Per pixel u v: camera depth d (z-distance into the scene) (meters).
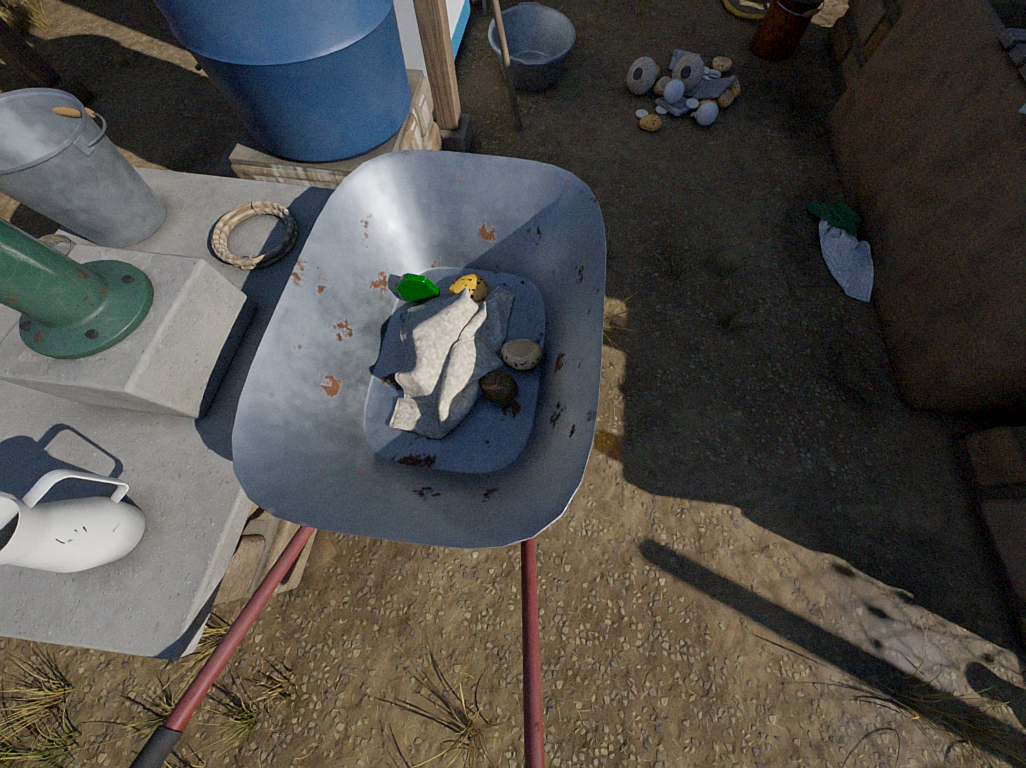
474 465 0.829
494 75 1.980
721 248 1.544
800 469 1.198
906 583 1.077
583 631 1.023
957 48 1.257
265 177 1.244
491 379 0.841
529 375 0.918
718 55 2.064
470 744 0.915
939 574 1.086
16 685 0.970
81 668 0.984
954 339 1.150
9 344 0.656
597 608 1.044
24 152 0.862
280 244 0.925
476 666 0.990
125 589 0.662
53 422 0.777
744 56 2.062
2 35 1.584
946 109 1.266
